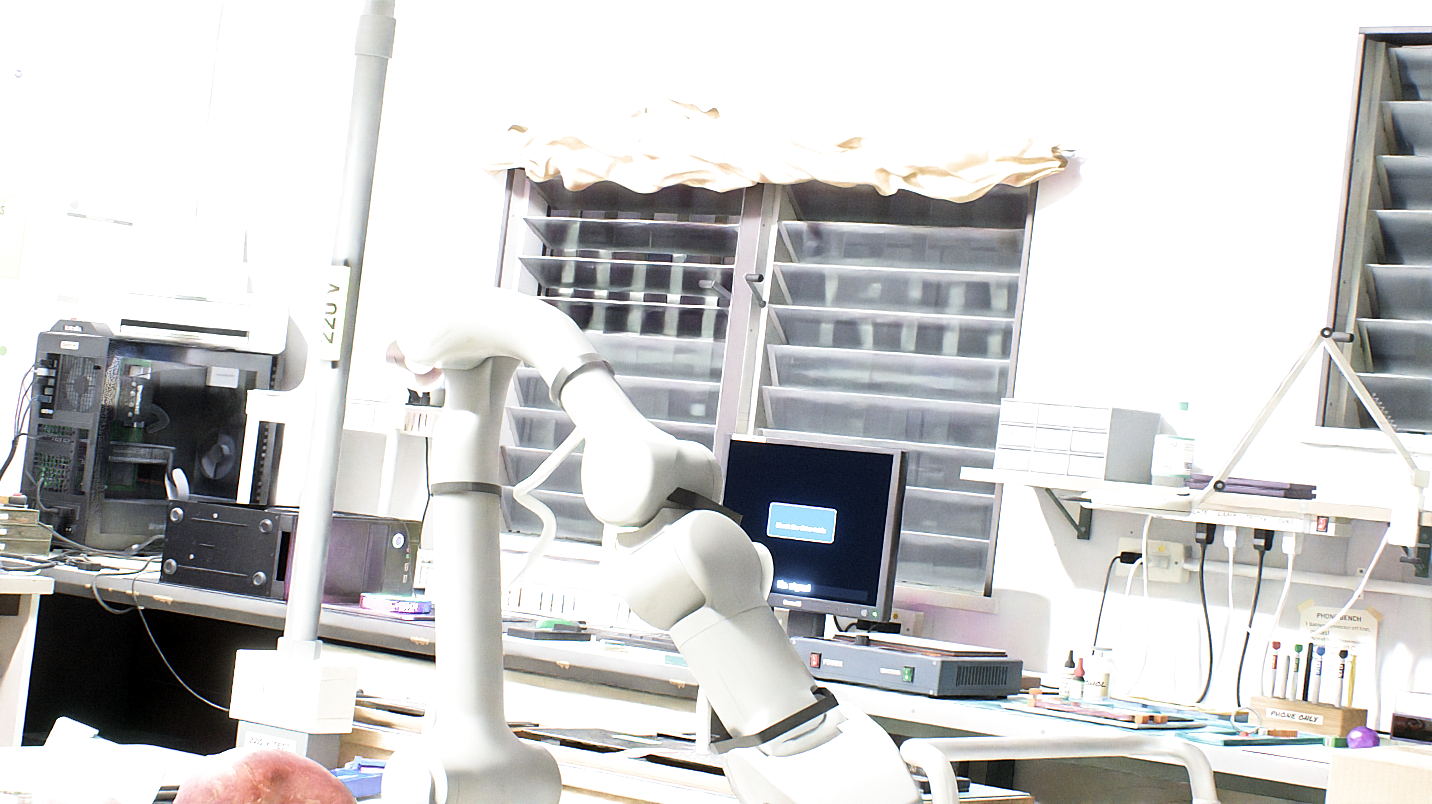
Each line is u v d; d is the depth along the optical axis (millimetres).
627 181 5654
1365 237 4838
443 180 6091
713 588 1956
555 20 5945
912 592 5250
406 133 6172
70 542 5762
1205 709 4569
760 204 5577
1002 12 5278
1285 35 4922
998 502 5170
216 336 6106
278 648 3014
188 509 5383
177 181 6488
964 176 5162
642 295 5908
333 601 5286
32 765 2630
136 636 6445
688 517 1977
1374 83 4851
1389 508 4652
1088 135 5140
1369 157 4843
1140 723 4273
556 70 5929
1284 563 4822
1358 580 4715
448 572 2121
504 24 6031
